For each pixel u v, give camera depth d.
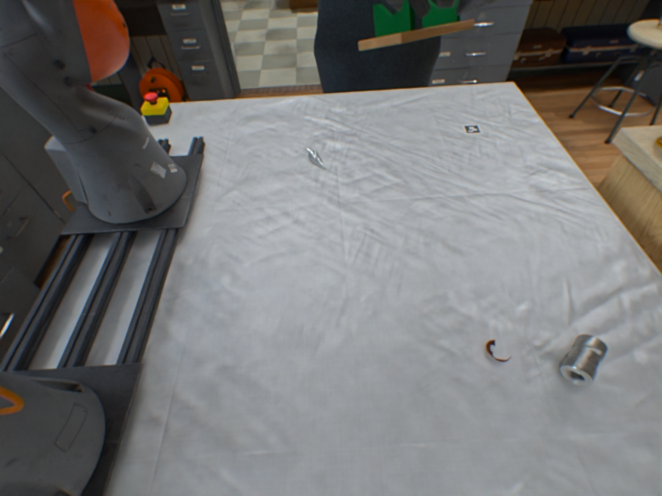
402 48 1.428
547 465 0.547
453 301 0.732
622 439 0.565
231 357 0.674
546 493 0.525
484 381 0.629
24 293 1.389
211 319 0.727
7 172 1.556
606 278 0.753
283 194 0.956
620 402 0.599
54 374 0.629
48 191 1.777
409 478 0.543
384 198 0.932
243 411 0.612
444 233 0.848
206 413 0.613
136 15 2.404
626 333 0.675
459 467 0.549
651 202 0.869
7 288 1.318
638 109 2.524
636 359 0.643
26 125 1.673
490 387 0.622
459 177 0.972
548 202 0.900
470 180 0.963
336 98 1.263
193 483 0.549
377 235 0.852
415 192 0.942
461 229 0.854
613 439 0.566
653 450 0.554
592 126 2.418
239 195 0.961
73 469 0.504
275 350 0.680
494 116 1.153
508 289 0.745
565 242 0.817
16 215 1.586
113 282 0.779
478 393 0.616
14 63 0.602
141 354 0.675
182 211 0.877
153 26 2.458
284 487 0.541
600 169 2.140
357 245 0.835
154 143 0.846
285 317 0.723
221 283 0.782
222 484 0.547
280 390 0.632
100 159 0.761
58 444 0.491
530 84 2.803
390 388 0.627
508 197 0.916
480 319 0.704
